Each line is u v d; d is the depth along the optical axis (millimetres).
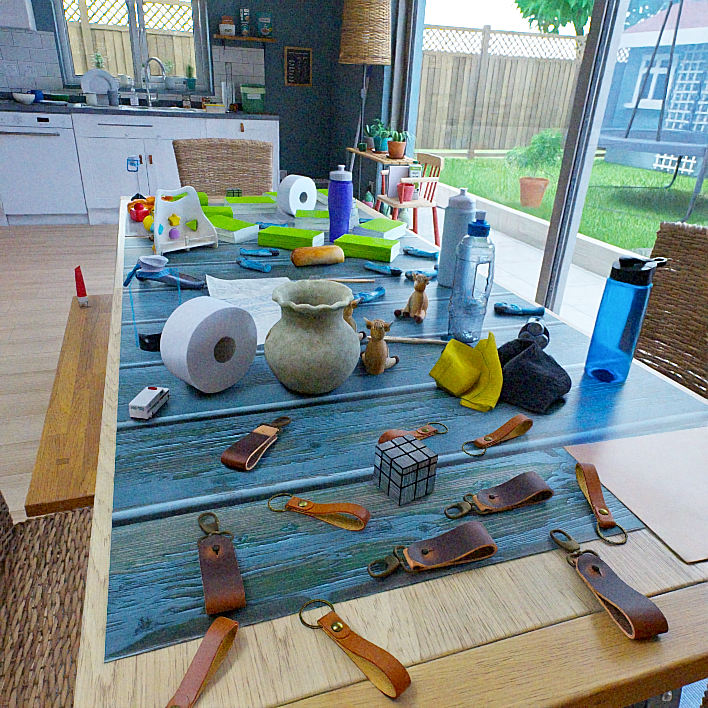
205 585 558
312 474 757
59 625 871
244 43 5201
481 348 1016
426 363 1077
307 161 5815
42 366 2570
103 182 4766
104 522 663
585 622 570
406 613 569
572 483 768
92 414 1394
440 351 1129
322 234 1804
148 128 4709
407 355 1105
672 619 580
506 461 805
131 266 1524
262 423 847
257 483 736
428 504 714
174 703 471
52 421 1359
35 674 799
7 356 2642
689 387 1373
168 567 605
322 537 654
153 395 865
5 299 3272
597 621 572
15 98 4417
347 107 5227
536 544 661
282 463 776
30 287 3467
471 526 649
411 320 1271
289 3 5188
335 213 1797
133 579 590
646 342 1468
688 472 801
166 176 4901
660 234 1448
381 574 601
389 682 501
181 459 774
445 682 506
